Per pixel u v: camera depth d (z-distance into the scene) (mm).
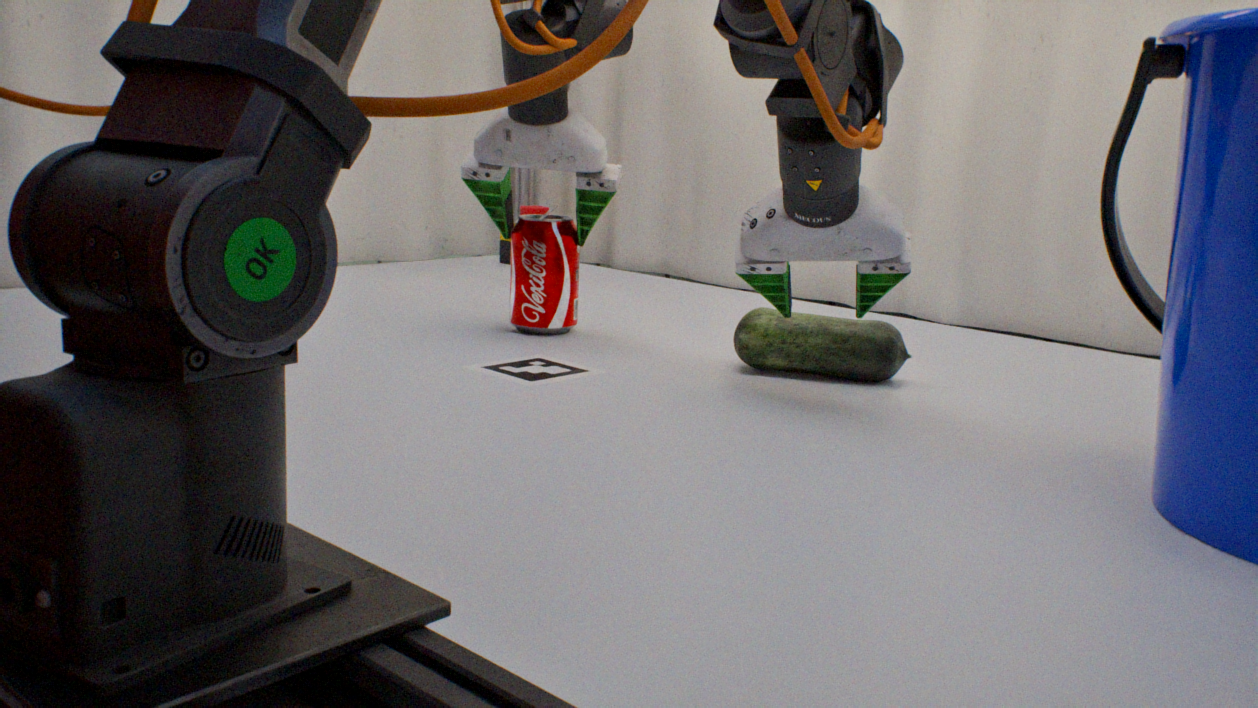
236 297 352
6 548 353
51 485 339
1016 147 1187
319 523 578
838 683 438
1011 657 468
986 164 1206
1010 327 1217
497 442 729
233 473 372
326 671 404
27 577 347
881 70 751
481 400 831
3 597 352
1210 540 607
